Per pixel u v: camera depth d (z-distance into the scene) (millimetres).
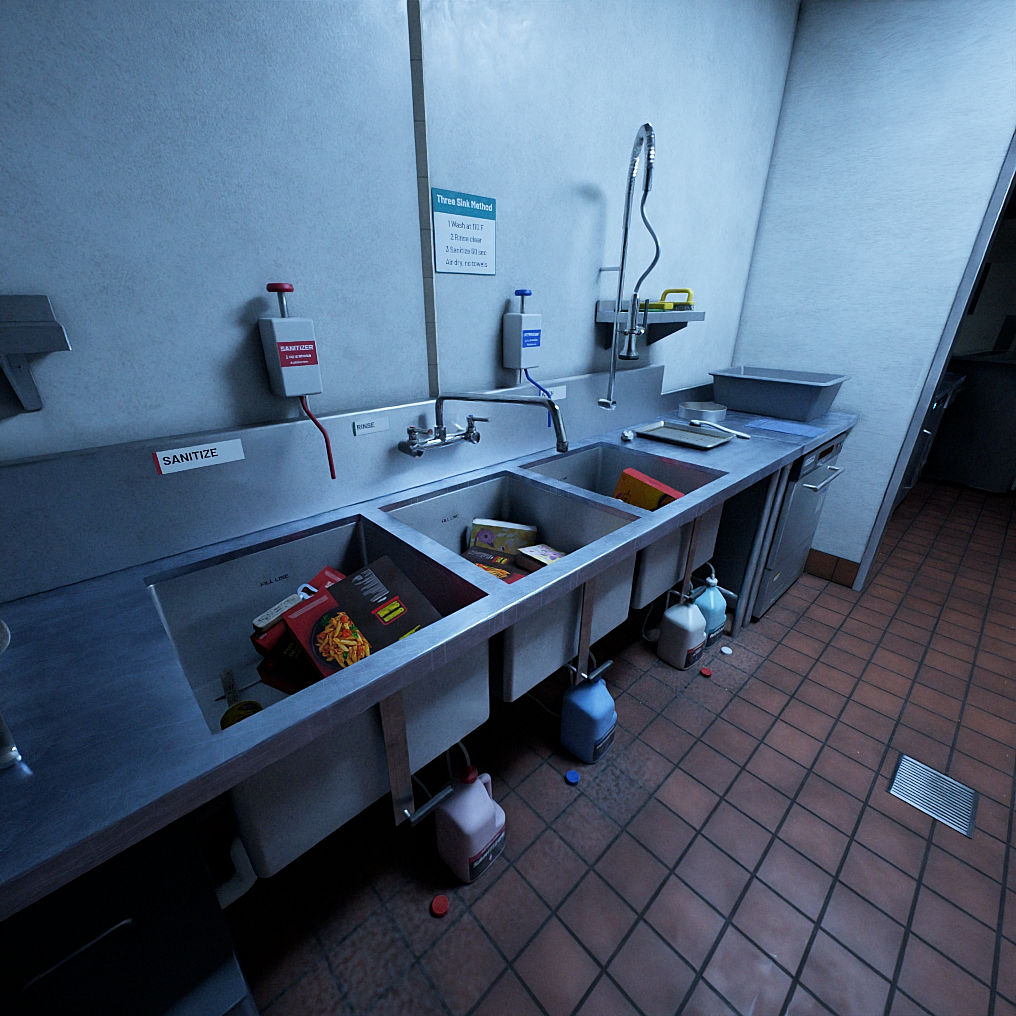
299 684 816
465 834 1160
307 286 1070
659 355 2145
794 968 1088
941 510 3496
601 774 1533
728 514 2197
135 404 925
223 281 961
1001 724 1720
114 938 865
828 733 1682
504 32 1202
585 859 1299
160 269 889
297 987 1055
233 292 978
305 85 955
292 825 715
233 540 1070
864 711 1773
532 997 1041
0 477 791
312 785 718
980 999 1040
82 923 885
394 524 1149
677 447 1766
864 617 2303
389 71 1051
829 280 2251
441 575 987
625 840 1345
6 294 770
